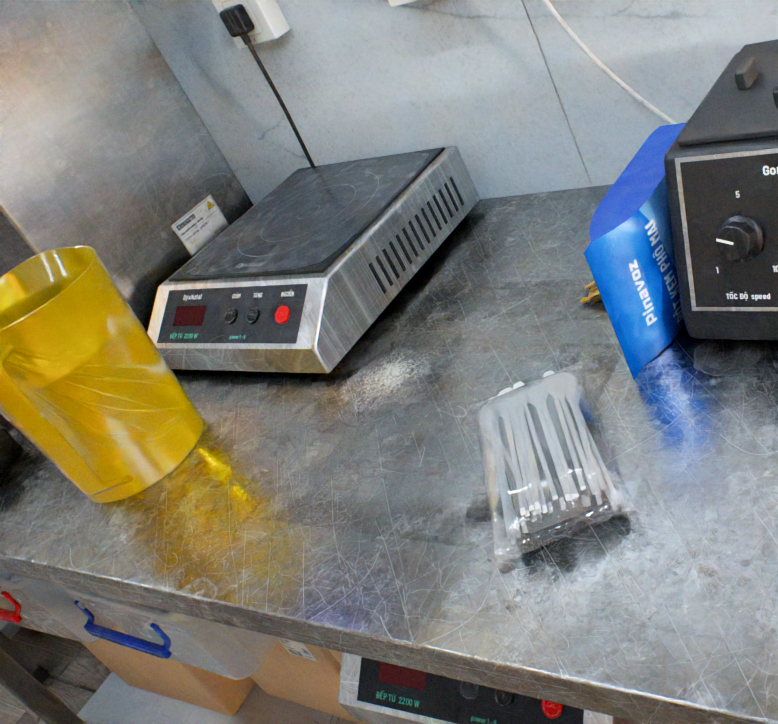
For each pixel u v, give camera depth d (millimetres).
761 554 647
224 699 1515
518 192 1334
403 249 1169
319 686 1384
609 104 1175
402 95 1308
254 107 1449
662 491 732
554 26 1136
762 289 792
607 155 1227
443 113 1298
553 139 1247
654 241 838
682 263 830
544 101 1214
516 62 1193
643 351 869
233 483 963
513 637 666
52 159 1144
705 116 828
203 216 1334
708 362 845
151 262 1258
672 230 829
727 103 834
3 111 1094
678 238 826
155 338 1203
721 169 784
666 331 873
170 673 1507
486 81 1232
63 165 1156
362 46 1281
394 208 1160
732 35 1049
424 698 904
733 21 1038
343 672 963
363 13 1244
